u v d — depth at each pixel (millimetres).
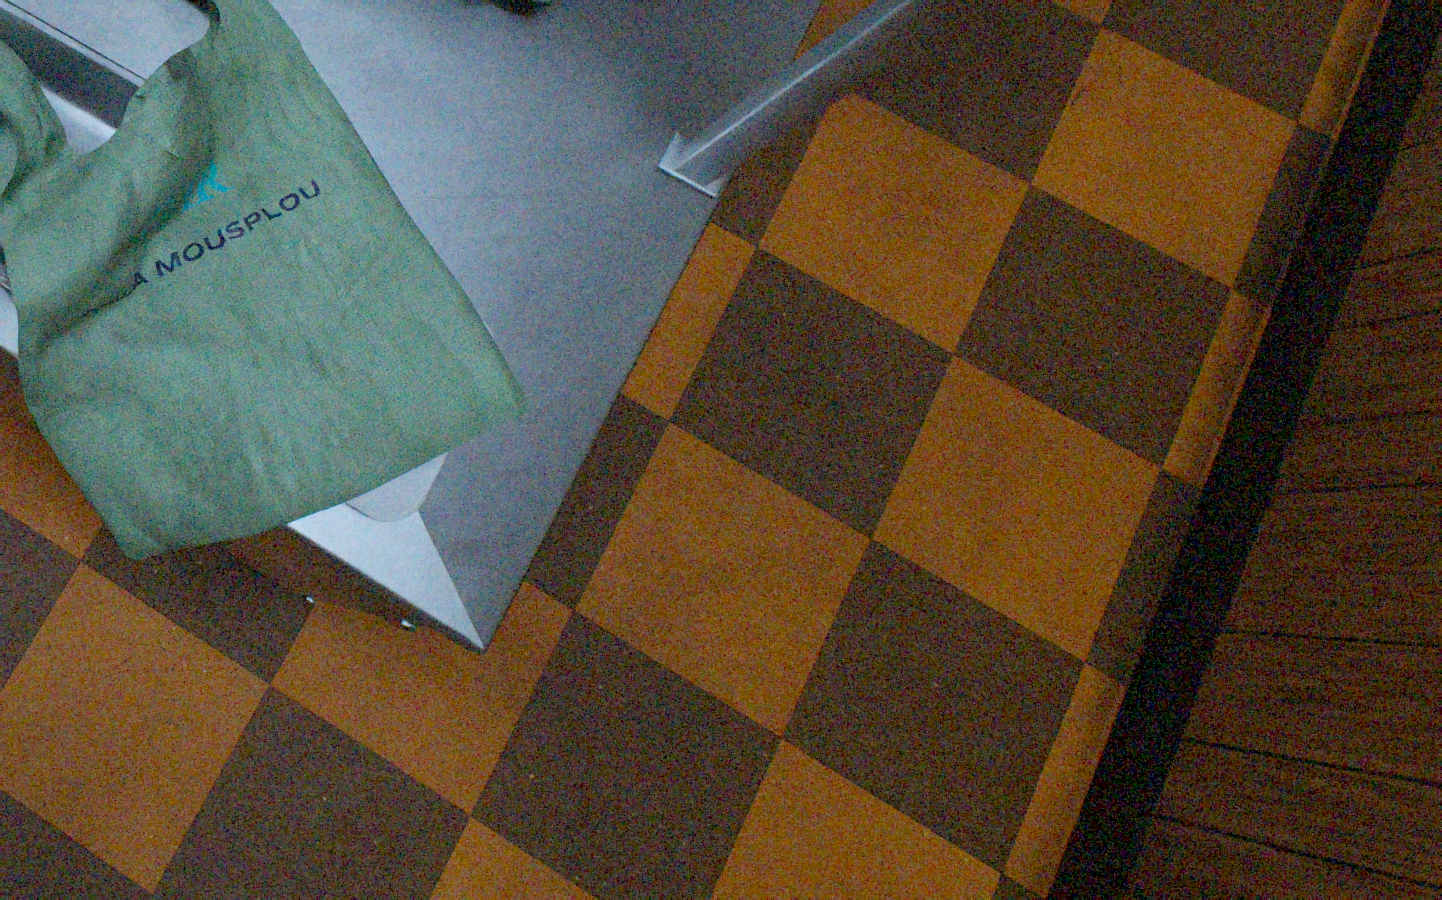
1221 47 1775
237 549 1289
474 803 1514
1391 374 1439
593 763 1524
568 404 750
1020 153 1735
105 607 1585
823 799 1509
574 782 1519
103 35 823
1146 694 1505
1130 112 1749
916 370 1653
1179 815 1375
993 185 1723
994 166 1730
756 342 1667
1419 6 1729
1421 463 1342
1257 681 1378
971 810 1503
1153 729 1467
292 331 742
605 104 803
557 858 1495
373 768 1527
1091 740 1523
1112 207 1711
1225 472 1584
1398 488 1350
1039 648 1553
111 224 686
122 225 690
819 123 1752
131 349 731
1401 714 1213
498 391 726
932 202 1717
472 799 1515
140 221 701
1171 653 1504
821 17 1797
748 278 1691
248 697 1552
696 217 781
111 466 745
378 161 795
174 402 729
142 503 747
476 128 800
